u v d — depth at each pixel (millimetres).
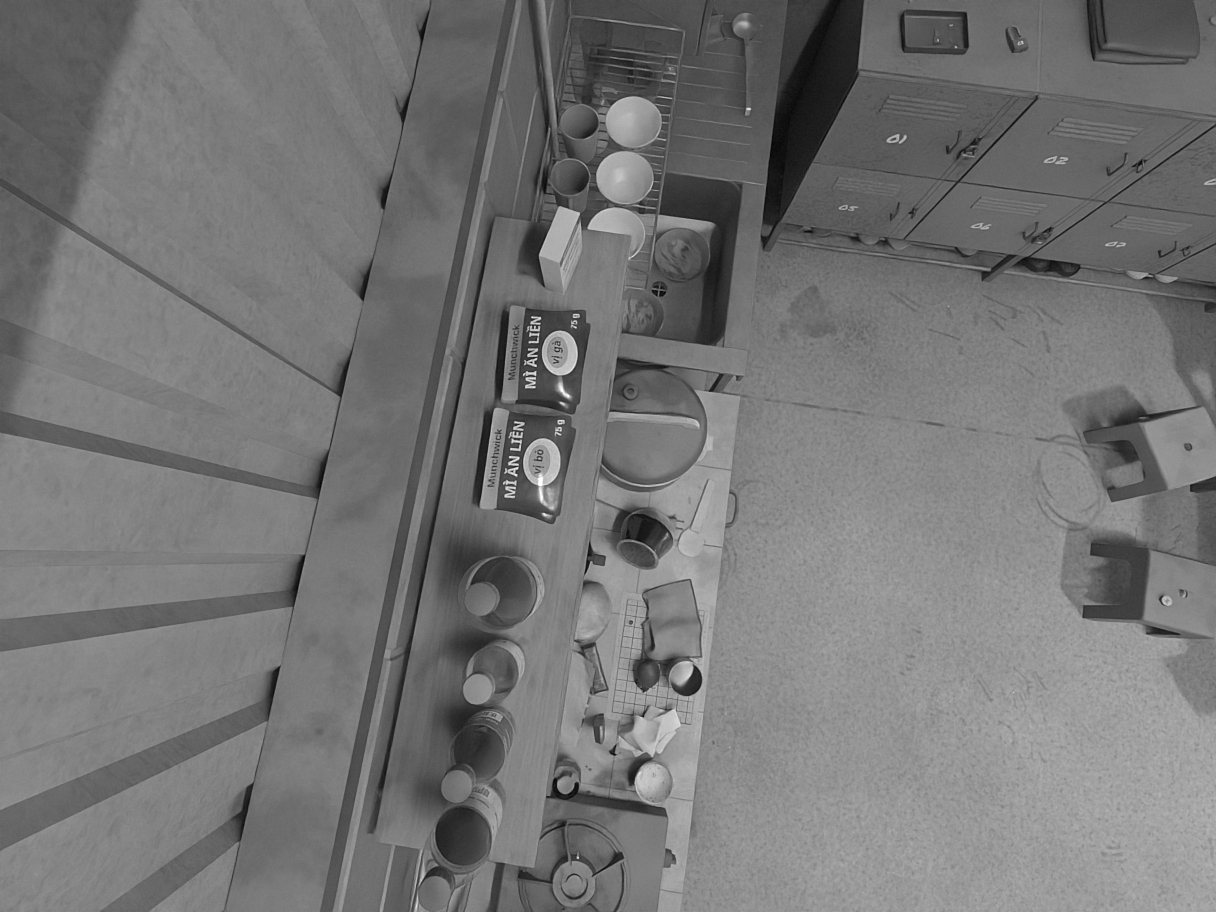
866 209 2220
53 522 411
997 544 2443
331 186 699
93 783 497
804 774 2301
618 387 1470
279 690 737
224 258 551
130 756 545
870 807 2282
